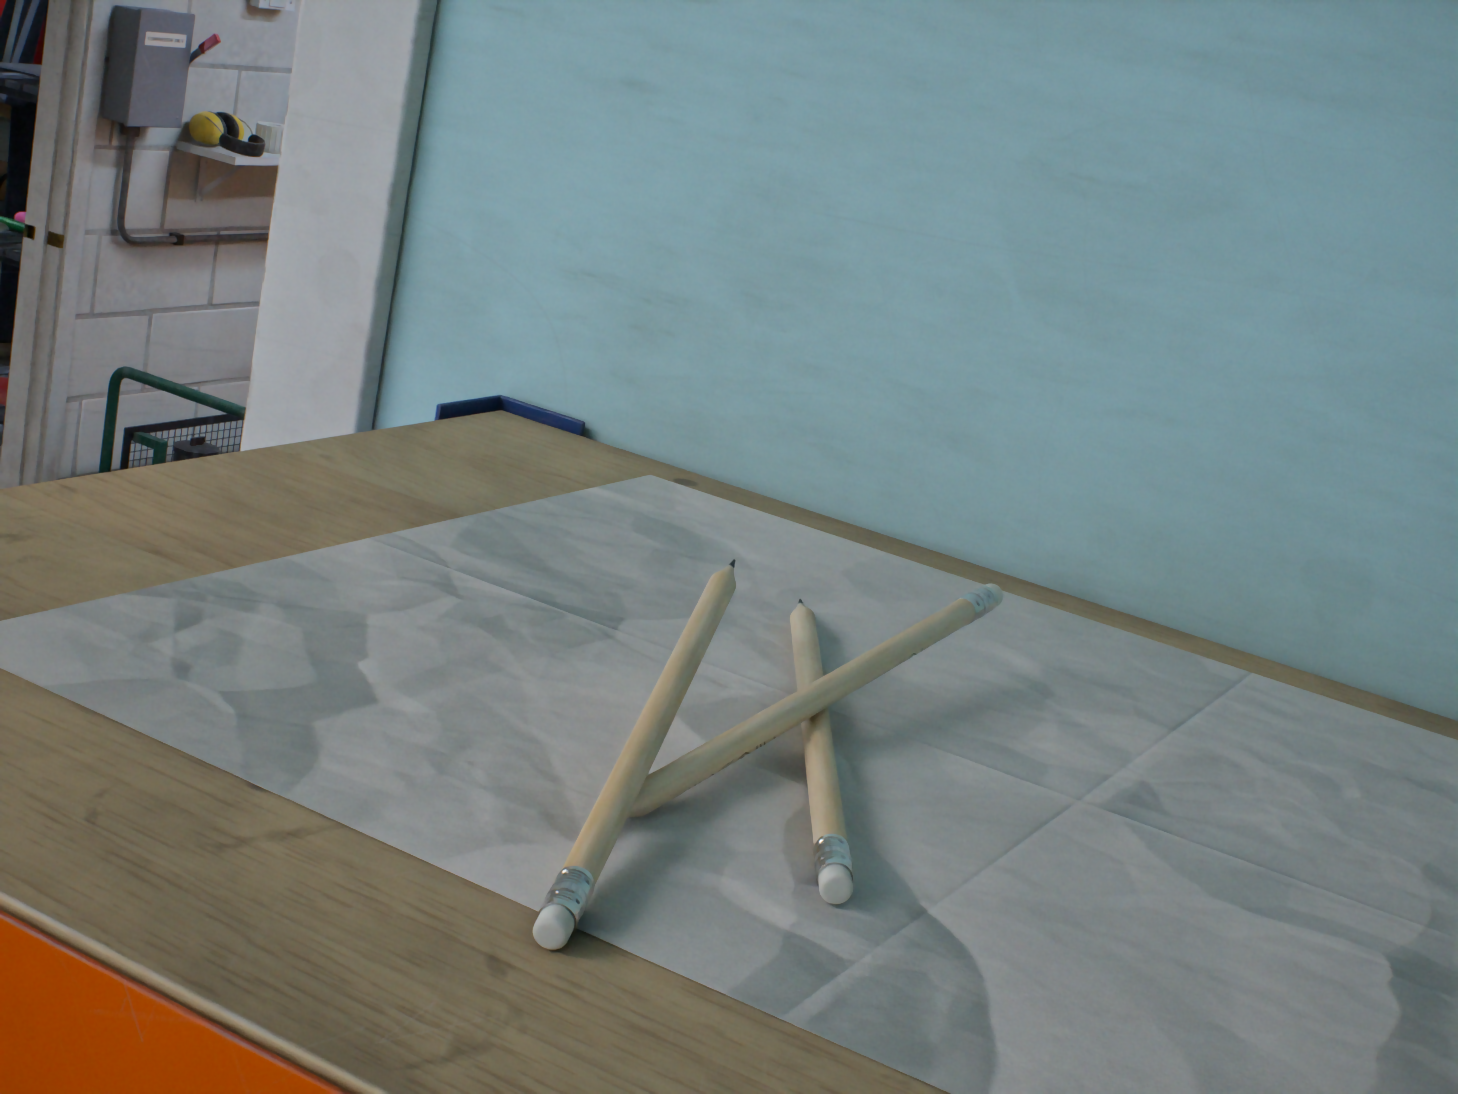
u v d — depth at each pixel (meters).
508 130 0.746
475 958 0.359
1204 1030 0.385
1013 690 0.557
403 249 0.776
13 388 4.974
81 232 4.864
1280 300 0.625
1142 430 0.652
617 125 0.725
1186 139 0.632
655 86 0.715
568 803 0.429
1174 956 0.414
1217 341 0.636
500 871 0.393
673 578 0.595
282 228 0.788
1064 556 0.670
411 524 0.597
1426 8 0.593
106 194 4.912
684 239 0.719
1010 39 0.653
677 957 0.373
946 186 0.671
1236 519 0.642
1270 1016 0.395
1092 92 0.643
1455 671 0.617
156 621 0.483
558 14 0.729
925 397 0.685
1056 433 0.665
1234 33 0.620
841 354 0.697
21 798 0.383
